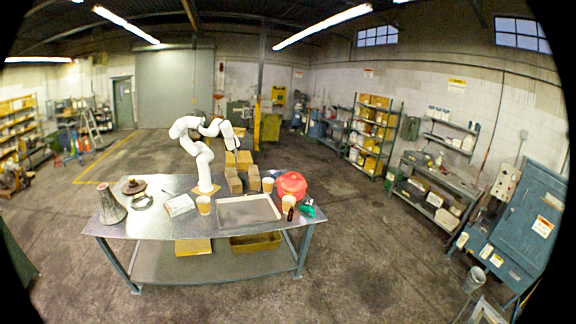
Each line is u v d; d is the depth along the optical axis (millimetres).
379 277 1514
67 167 2488
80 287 757
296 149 5196
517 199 778
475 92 1727
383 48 3506
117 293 935
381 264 1680
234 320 1075
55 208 1404
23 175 1234
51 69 3013
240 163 3077
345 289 1419
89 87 4397
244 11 4522
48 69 2840
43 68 2547
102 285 922
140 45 4446
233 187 1406
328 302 1294
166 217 1047
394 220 2440
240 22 5649
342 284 1478
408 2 2431
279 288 1434
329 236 2149
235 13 3395
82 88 4257
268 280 1511
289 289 1430
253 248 1560
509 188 922
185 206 1130
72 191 1906
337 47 5206
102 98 4807
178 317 974
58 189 1781
